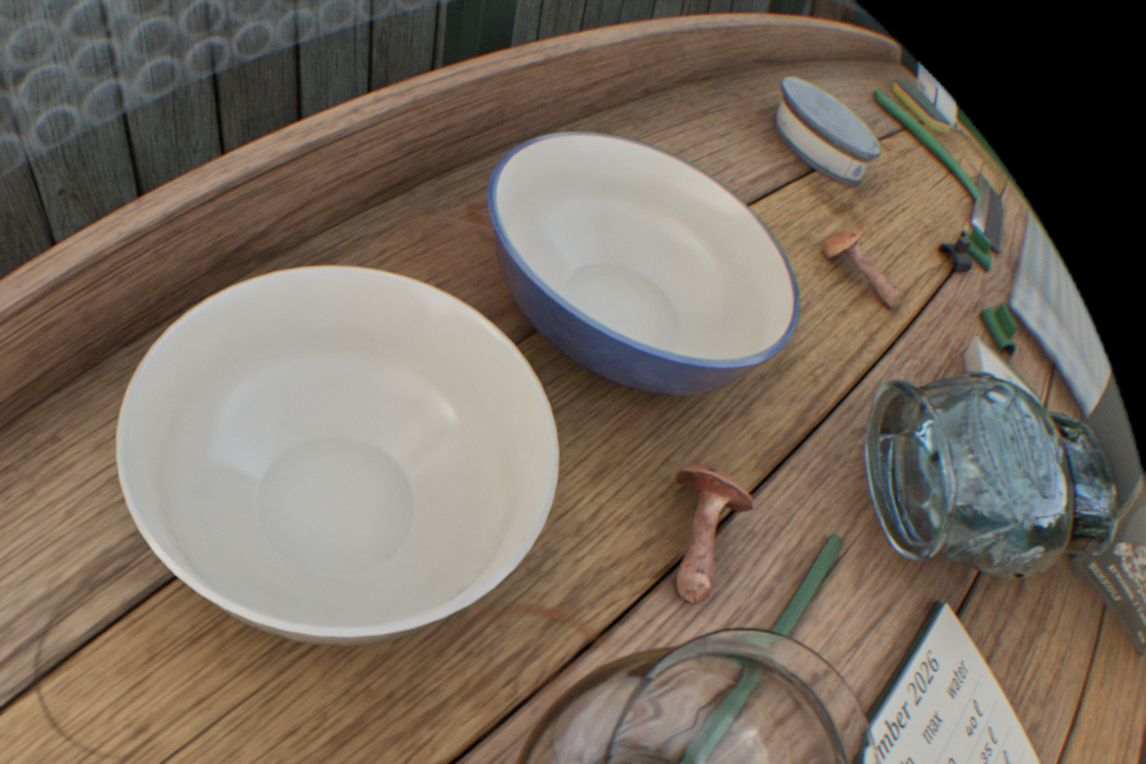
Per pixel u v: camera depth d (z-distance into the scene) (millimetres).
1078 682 328
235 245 379
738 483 329
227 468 357
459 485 348
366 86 1234
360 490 360
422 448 358
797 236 414
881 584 349
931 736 316
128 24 870
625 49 390
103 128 1020
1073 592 344
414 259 404
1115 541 287
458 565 334
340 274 324
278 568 348
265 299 330
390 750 337
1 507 372
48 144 987
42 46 827
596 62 391
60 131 979
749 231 342
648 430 373
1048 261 456
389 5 1067
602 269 393
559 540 359
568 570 355
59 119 958
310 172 363
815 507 361
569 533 360
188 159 1173
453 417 350
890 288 385
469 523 341
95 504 371
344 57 1141
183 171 1190
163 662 350
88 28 840
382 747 338
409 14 1107
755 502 362
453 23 428
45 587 361
